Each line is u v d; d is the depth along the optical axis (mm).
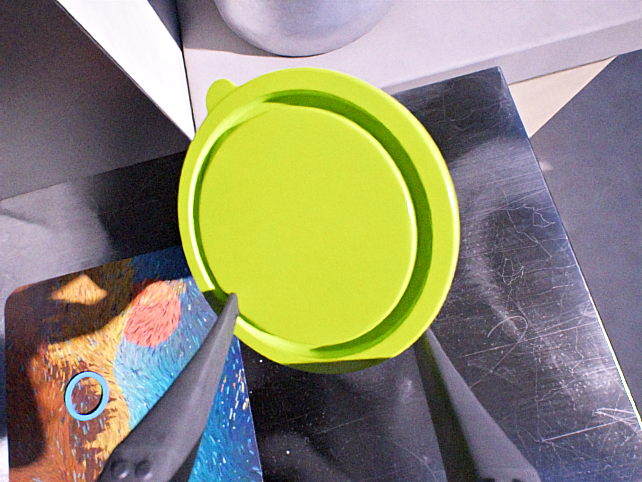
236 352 381
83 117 340
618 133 1147
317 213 145
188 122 440
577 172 1136
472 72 419
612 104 1168
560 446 330
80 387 393
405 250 132
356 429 353
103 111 338
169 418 110
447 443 115
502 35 422
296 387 368
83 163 418
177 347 389
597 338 344
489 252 373
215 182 165
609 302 1048
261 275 165
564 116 1179
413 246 130
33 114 322
